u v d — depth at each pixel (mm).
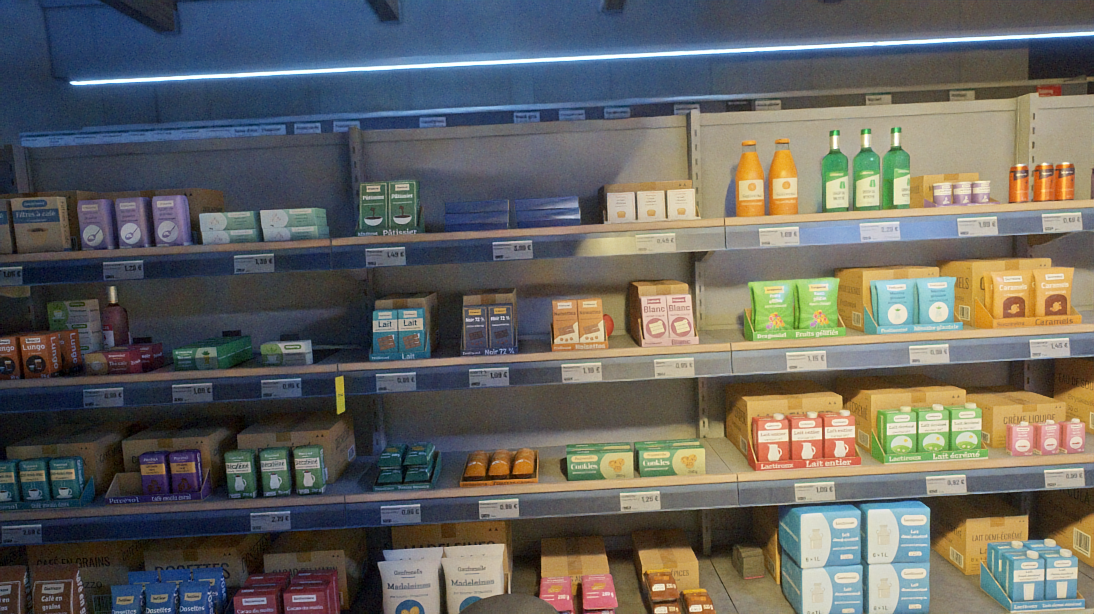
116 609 2176
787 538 2268
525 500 2183
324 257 2174
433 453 2374
